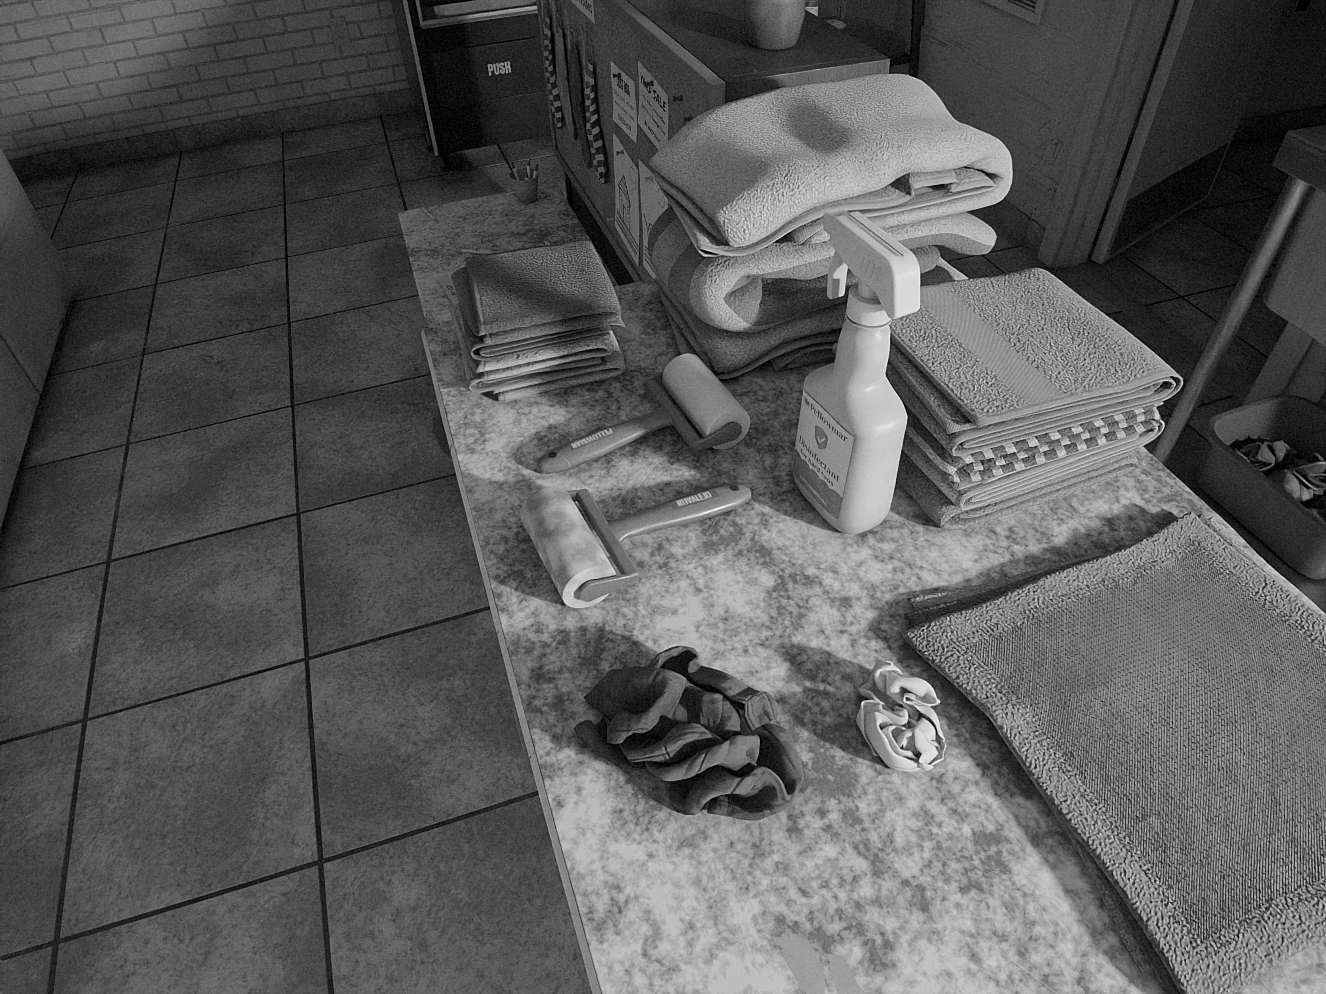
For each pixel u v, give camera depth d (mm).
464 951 1320
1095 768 566
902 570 714
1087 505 760
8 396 2150
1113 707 597
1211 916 494
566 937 1331
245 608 1824
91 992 1280
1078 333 741
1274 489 1548
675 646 631
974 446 671
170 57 3408
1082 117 2414
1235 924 489
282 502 2054
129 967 1307
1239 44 2475
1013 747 577
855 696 630
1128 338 736
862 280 602
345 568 1897
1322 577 1558
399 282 2770
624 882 538
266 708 1644
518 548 745
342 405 2316
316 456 2170
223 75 3519
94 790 1526
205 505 2055
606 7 1396
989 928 510
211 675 1702
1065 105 2484
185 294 2772
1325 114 3460
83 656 1742
